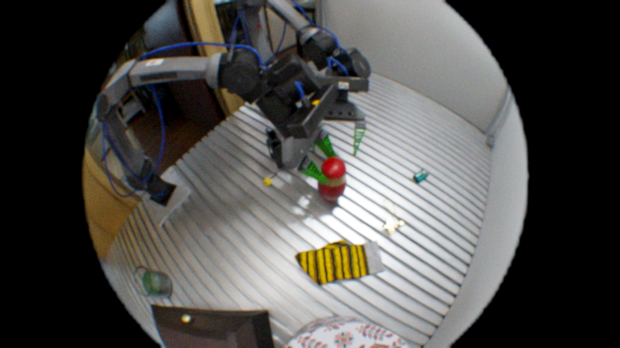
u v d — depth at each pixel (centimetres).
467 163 52.9
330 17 71.3
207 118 142.8
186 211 50.7
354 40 74.4
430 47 54.2
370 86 75.0
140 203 52.4
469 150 56.2
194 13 61.0
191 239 46.0
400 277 39.5
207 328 23.8
